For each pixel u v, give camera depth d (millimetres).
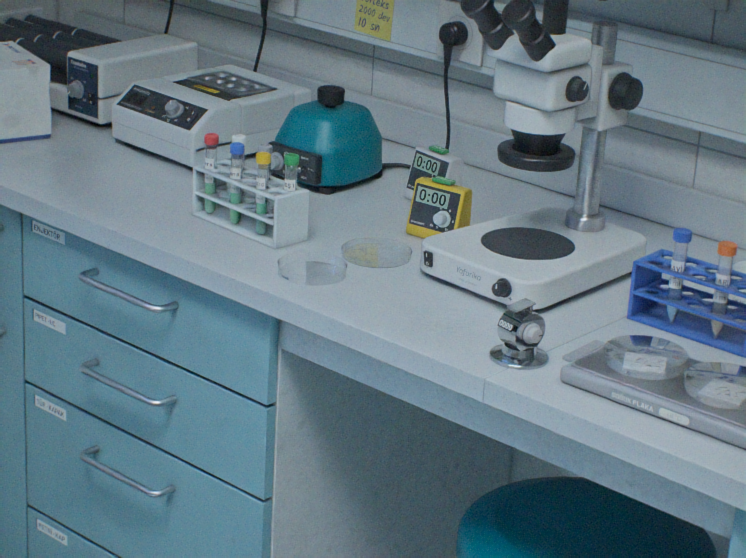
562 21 2110
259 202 2293
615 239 2249
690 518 1836
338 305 2110
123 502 2478
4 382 2609
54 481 2582
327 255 2268
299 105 2539
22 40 2866
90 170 2544
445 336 2038
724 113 2310
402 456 2473
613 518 2240
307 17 2780
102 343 2423
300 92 2666
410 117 2726
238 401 2256
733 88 2292
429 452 2521
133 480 2396
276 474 2271
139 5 3120
